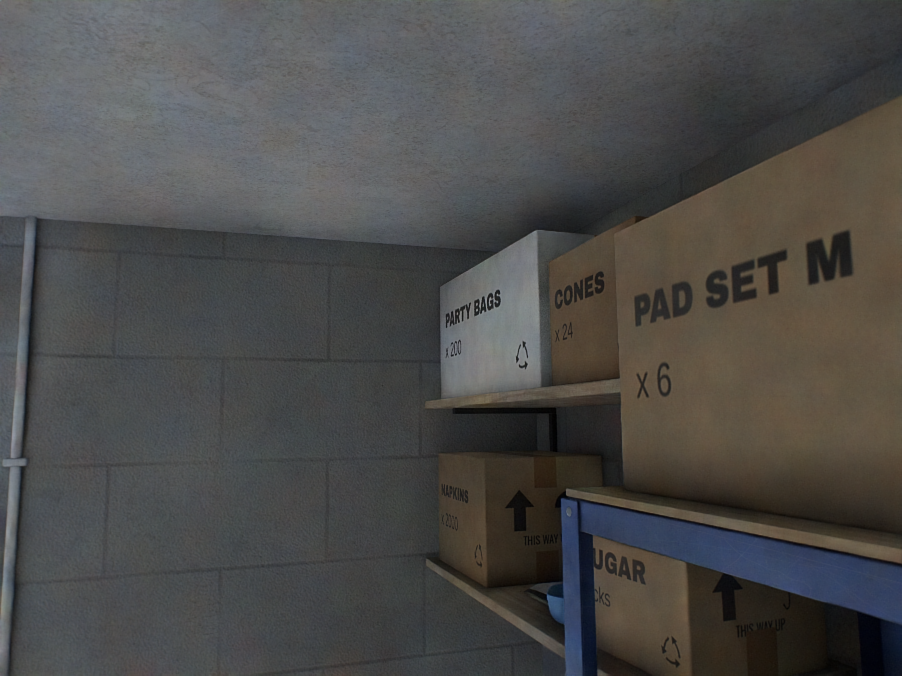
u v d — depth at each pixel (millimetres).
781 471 489
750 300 521
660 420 624
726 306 546
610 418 1416
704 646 789
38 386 1404
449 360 1509
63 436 1408
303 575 1524
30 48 794
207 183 1243
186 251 1525
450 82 884
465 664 1614
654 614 837
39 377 1407
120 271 1478
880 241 420
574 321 998
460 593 1630
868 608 380
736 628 808
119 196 1308
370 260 1655
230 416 1514
